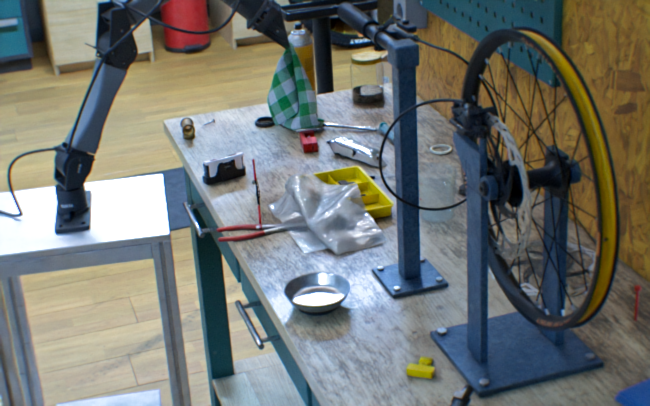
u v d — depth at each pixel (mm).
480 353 1695
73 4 5813
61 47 5877
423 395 1655
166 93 5611
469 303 1700
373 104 2743
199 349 3486
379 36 1862
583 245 2041
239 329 3579
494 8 2253
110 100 2440
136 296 3804
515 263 1994
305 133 2541
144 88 5697
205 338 2919
